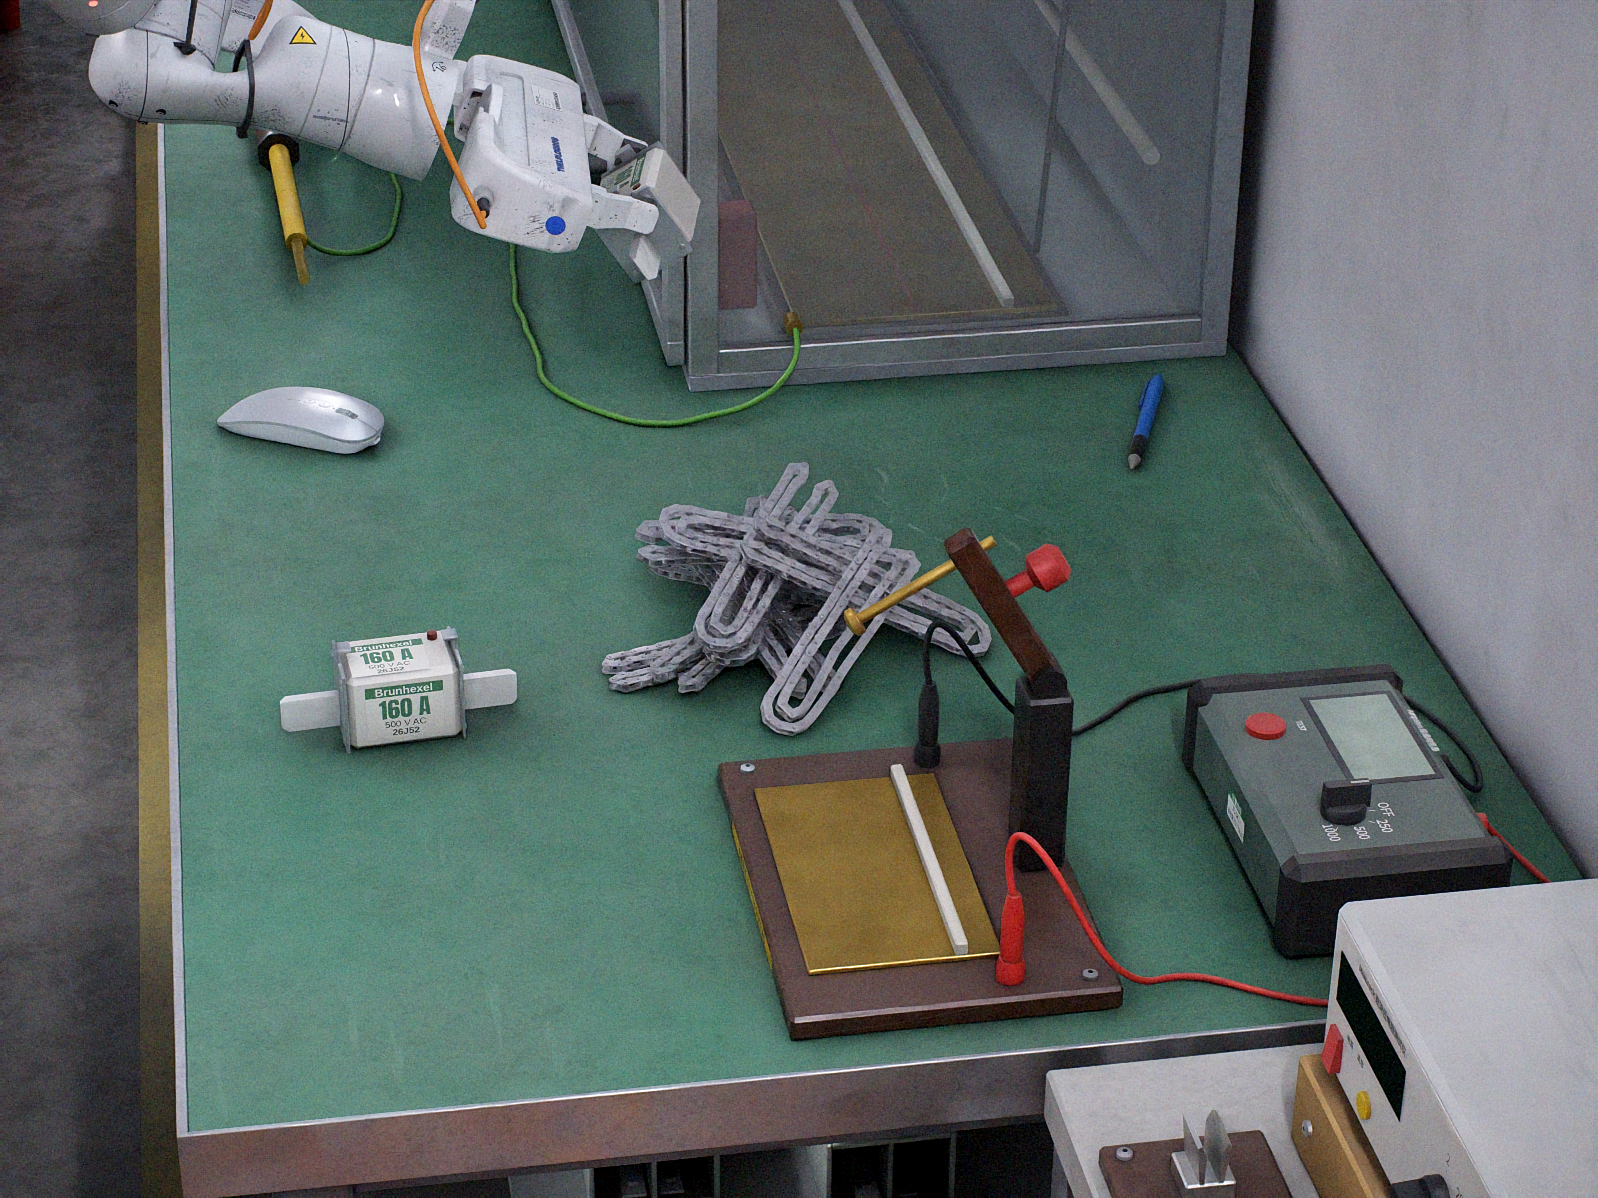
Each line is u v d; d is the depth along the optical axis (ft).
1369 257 6.779
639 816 5.995
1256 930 5.704
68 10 6.048
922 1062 5.379
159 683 11.408
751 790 5.988
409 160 6.457
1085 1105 5.287
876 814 5.906
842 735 6.237
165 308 7.847
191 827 5.952
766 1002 5.516
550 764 6.142
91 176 15.275
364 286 7.965
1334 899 5.558
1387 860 5.557
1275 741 5.886
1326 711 5.970
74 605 11.867
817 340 7.495
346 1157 5.276
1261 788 5.758
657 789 6.072
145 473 12.743
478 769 6.126
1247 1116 5.266
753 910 5.744
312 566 6.780
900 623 6.439
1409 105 6.476
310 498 7.034
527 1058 5.381
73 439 12.987
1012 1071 5.418
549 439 7.278
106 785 10.854
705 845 5.916
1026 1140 8.086
